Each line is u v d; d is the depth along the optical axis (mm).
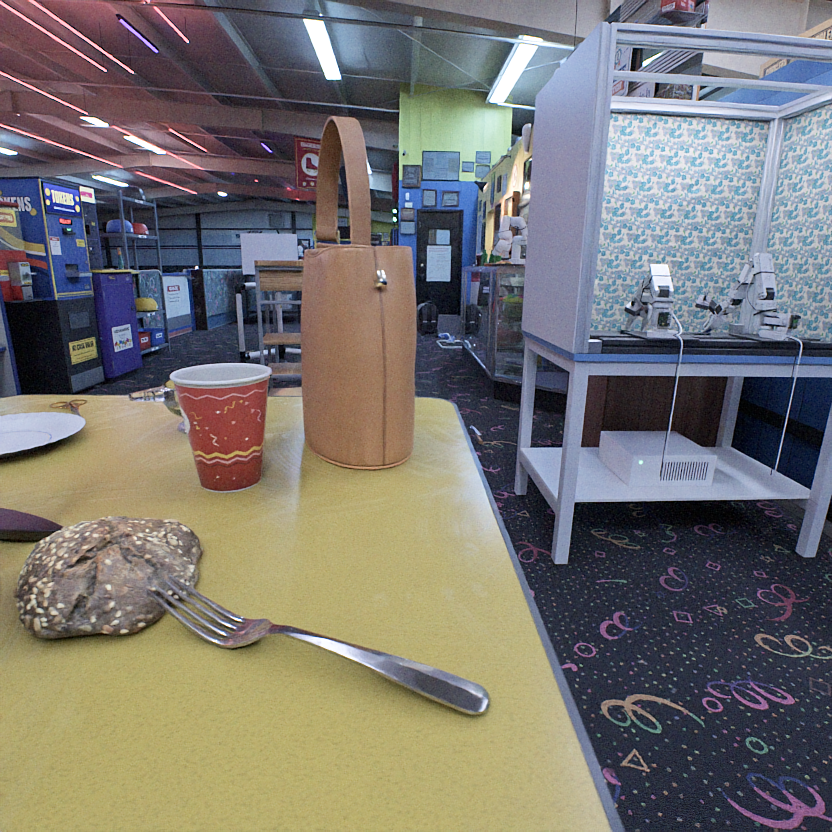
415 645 289
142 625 291
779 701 1145
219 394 444
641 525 1974
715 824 880
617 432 1972
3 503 449
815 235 1718
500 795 204
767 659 1276
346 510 450
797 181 1791
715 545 1828
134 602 294
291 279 3256
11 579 339
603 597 1534
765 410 2287
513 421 3314
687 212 1948
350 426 527
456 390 4133
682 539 1870
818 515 1664
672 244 1980
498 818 195
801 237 1780
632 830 874
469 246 10318
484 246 9272
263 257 8396
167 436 637
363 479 516
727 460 2007
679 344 1424
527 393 2069
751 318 2031
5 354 3036
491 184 8510
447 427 688
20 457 559
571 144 1465
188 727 233
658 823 885
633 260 1991
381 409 520
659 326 1488
